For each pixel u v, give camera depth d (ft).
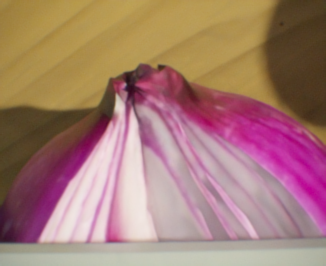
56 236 0.397
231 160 0.398
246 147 0.396
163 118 0.405
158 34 0.528
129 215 0.425
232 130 0.402
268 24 0.528
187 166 0.411
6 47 0.527
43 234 0.391
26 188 0.423
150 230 0.438
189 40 0.531
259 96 0.551
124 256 0.292
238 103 0.433
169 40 0.530
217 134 0.399
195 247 0.302
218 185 0.408
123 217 0.422
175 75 0.415
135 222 0.430
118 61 0.535
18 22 0.520
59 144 0.433
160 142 0.413
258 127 0.413
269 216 0.401
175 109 0.404
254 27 0.528
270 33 0.530
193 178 0.412
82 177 0.403
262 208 0.401
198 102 0.413
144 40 0.529
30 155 0.564
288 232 0.397
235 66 0.540
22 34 0.524
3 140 0.558
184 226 0.430
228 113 0.416
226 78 0.544
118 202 0.418
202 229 0.422
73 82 0.541
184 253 0.294
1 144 0.559
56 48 0.529
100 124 0.413
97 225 0.411
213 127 0.402
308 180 0.398
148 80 0.406
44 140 0.559
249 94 0.550
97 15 0.520
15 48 0.528
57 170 0.411
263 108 0.439
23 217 0.408
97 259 0.290
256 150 0.396
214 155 0.403
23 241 0.397
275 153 0.400
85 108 0.550
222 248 0.299
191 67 0.539
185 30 0.527
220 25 0.527
